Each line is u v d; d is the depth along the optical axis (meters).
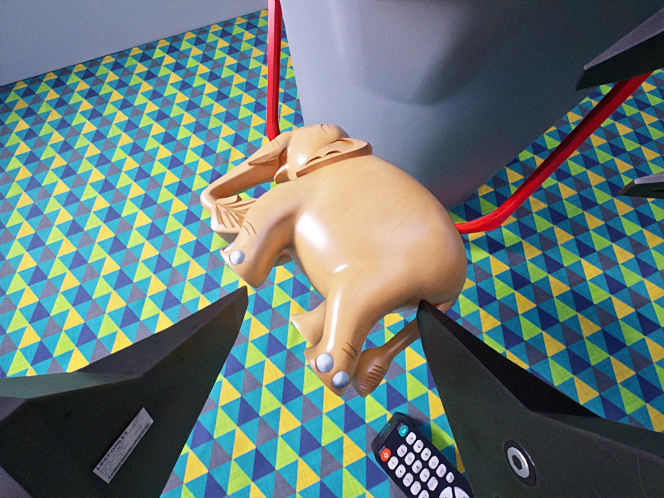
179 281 0.308
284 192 0.122
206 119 0.393
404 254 0.103
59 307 0.300
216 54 0.442
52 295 0.305
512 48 0.116
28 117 0.401
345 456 0.246
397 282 0.100
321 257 0.112
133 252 0.321
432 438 0.250
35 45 0.400
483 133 0.169
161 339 0.072
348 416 0.257
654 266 0.302
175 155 0.371
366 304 0.097
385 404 0.260
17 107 0.409
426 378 0.267
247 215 0.119
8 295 0.306
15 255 0.323
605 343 0.275
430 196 0.118
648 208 0.327
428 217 0.109
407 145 0.189
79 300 0.302
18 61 0.408
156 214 0.339
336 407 0.260
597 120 0.192
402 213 0.109
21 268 0.317
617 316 0.284
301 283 0.304
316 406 0.261
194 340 0.077
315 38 0.157
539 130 0.185
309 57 0.177
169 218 0.337
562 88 0.141
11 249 0.326
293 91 0.409
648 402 0.256
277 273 0.309
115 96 0.413
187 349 0.074
